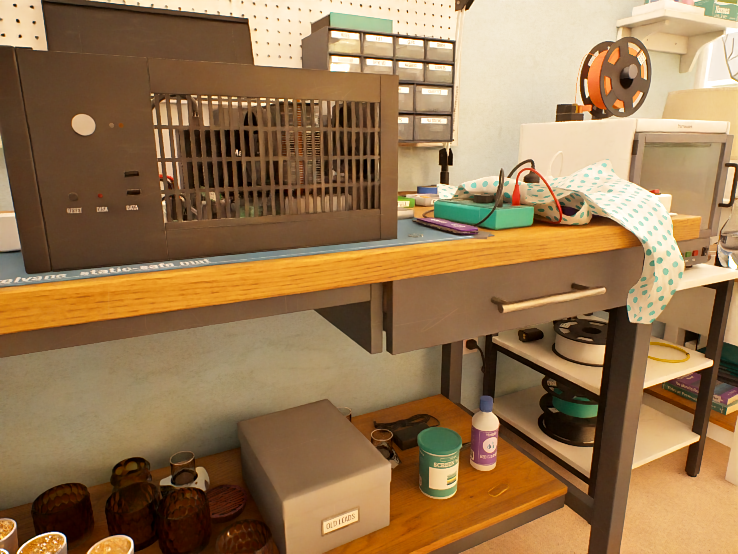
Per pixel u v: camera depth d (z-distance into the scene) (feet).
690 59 5.756
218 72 1.675
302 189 2.111
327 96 1.862
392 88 1.975
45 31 2.961
